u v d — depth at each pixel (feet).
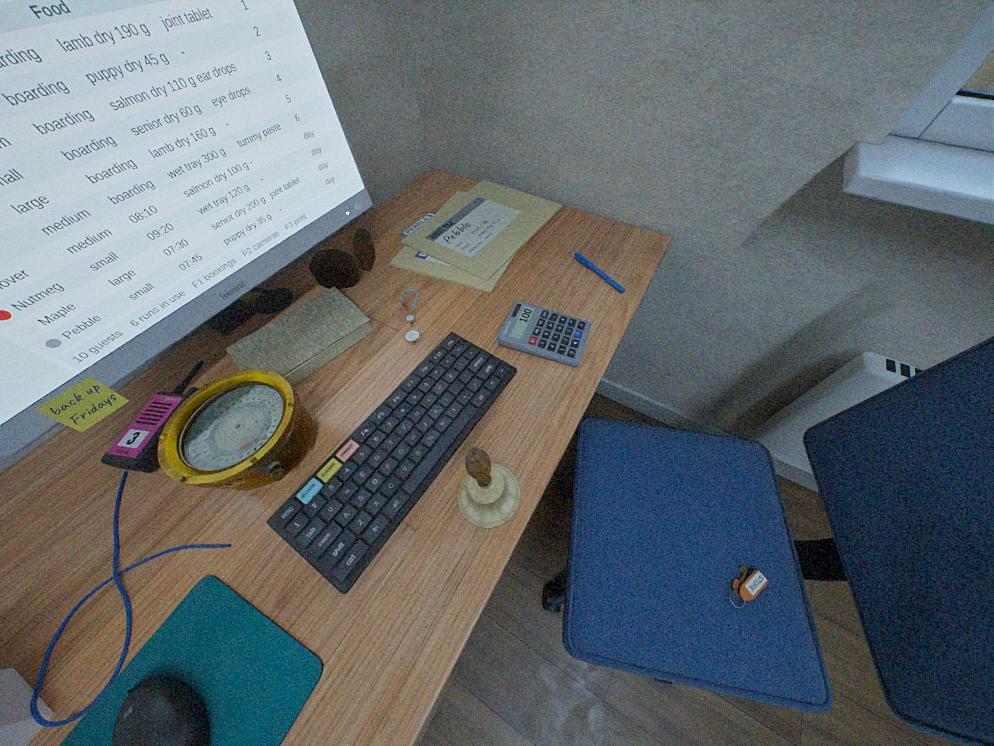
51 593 1.250
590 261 2.282
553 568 3.341
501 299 2.091
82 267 1.075
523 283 2.170
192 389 1.647
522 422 1.614
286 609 1.212
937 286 1.927
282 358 1.754
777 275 2.323
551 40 2.002
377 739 1.021
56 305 1.059
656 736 2.669
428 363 1.729
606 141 2.252
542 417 1.627
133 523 1.387
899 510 1.543
